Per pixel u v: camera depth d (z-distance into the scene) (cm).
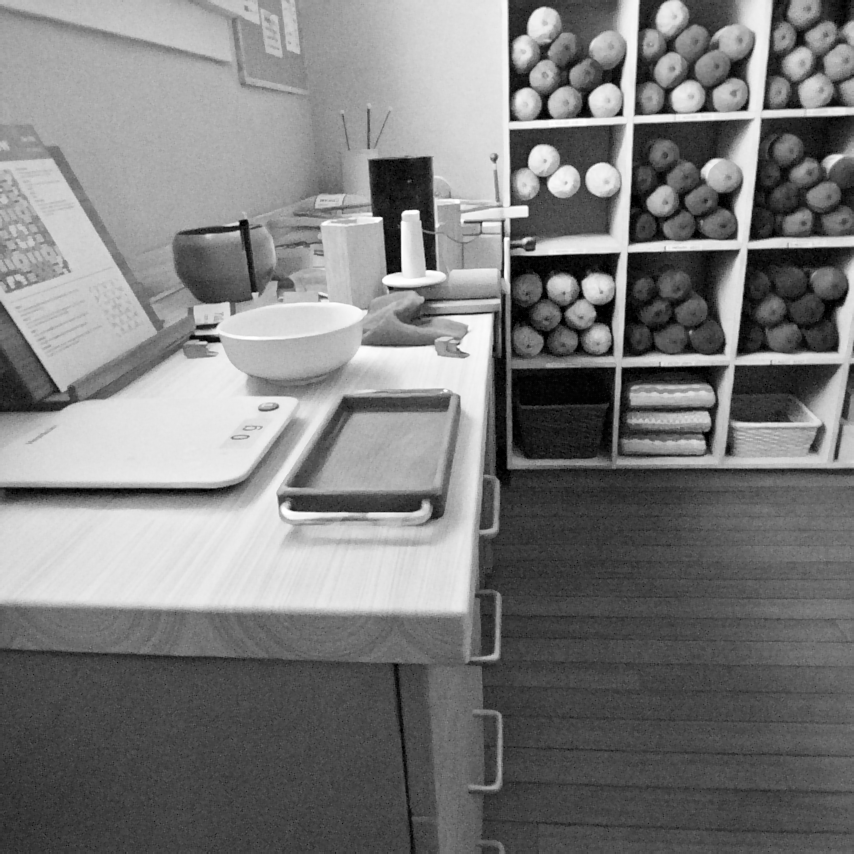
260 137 185.8
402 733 43.0
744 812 121.8
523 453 238.0
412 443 55.7
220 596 39.0
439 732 46.3
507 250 95.8
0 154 74.6
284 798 45.0
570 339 219.0
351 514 43.6
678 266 238.4
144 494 51.1
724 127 214.5
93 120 110.0
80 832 48.5
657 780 129.1
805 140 219.7
